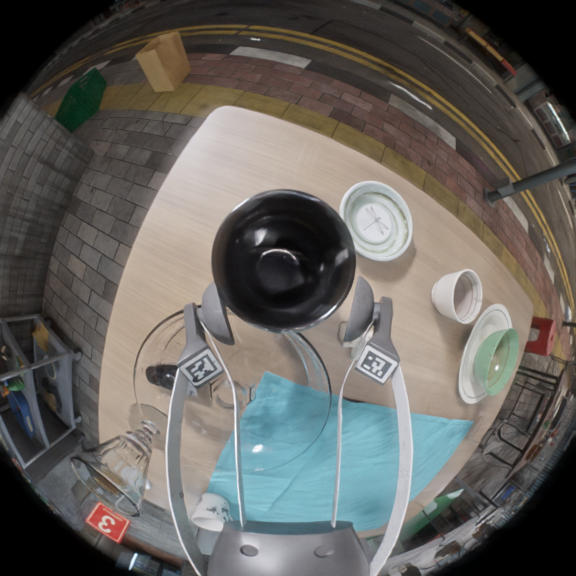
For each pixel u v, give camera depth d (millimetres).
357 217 250
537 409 686
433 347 266
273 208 149
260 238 198
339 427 80
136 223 960
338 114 1035
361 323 114
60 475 365
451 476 276
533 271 1165
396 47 1096
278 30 1018
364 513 259
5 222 381
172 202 245
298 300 186
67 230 920
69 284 921
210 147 248
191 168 247
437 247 267
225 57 992
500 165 1143
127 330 239
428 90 1096
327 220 138
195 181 247
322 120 1027
